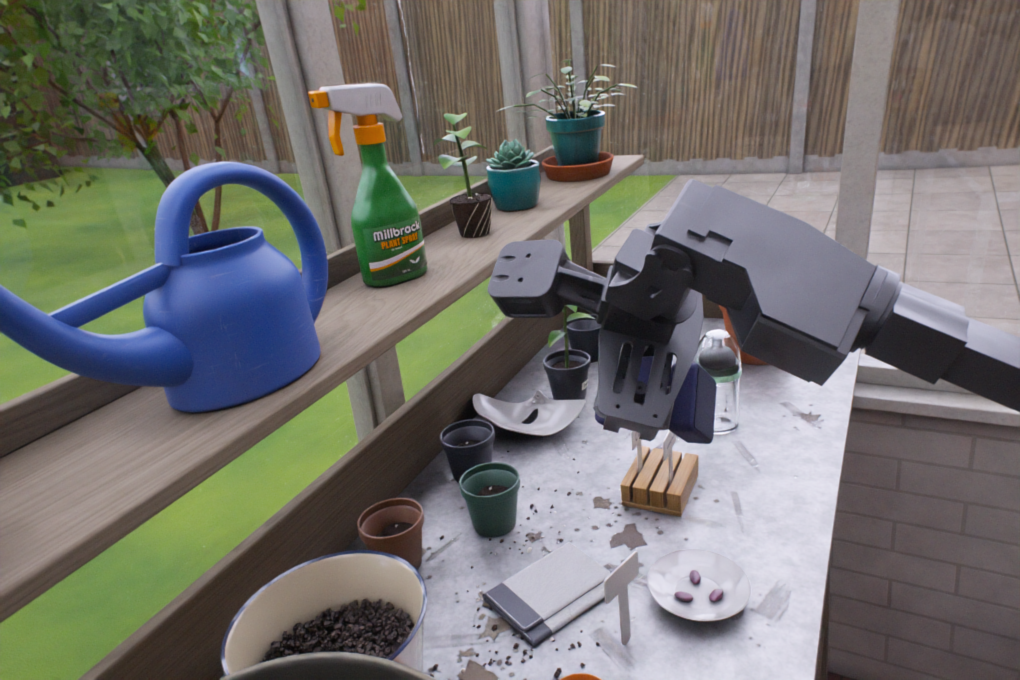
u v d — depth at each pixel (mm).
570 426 1228
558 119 1329
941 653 1741
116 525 529
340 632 765
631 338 516
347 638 758
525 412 1268
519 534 991
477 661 812
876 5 1321
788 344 391
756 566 904
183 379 635
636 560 794
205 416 649
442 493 1091
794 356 397
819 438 1137
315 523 938
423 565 955
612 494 1051
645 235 472
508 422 1247
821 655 1651
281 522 884
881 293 390
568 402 1239
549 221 1129
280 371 675
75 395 662
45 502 555
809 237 408
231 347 640
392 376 1198
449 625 861
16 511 549
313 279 753
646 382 602
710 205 417
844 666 1857
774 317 384
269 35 997
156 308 622
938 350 384
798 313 386
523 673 793
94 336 579
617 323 507
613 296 470
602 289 498
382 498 1059
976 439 1521
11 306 530
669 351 512
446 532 1009
